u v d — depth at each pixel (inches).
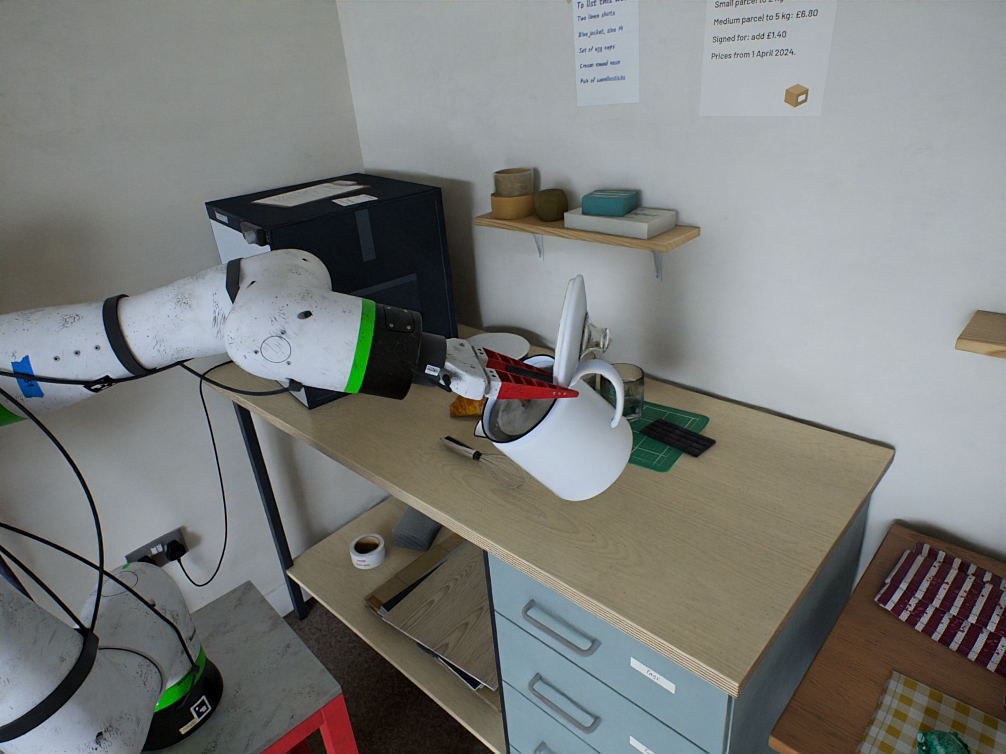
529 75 55.86
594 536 40.31
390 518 86.32
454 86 62.19
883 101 39.21
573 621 39.85
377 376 26.76
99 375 29.67
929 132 38.24
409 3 62.18
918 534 46.29
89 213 57.64
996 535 44.02
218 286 29.48
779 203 45.56
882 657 37.79
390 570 77.58
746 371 52.21
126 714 30.55
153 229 61.74
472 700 61.17
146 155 59.75
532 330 67.37
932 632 38.82
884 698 35.39
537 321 66.37
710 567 37.17
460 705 60.81
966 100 36.56
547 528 41.36
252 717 39.51
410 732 68.15
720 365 53.64
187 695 38.17
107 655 32.43
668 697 36.27
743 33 43.06
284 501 80.35
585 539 40.14
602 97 51.84
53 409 30.40
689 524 40.54
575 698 43.02
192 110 61.61
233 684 41.75
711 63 45.15
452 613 68.81
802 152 43.32
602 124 52.79
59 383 28.87
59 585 63.71
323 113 71.25
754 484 43.49
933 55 36.81
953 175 38.22
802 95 42.02
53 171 55.00
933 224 39.80
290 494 80.74
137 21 56.67
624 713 39.79
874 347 44.82
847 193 42.39
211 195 64.81
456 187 67.17
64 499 62.06
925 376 43.31
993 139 36.39
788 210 45.32
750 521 40.30
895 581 41.06
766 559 37.35
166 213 62.21
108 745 29.62
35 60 52.34
